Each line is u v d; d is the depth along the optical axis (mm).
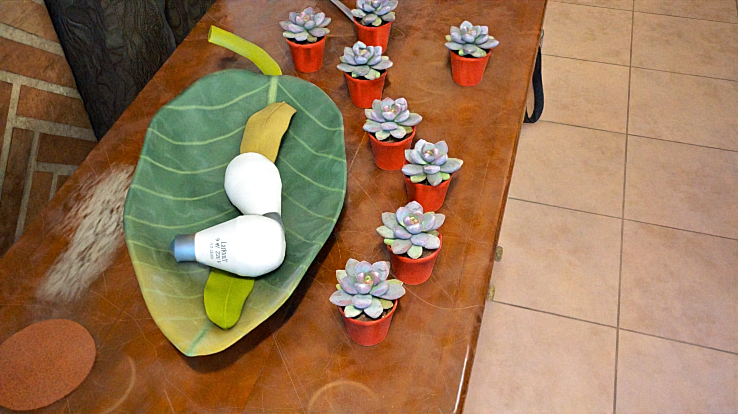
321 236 698
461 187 818
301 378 648
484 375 1551
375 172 837
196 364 660
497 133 884
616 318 1651
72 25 1063
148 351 670
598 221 1864
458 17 1073
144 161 722
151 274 632
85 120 1190
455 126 894
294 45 941
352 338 671
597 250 1795
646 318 1650
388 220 693
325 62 995
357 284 625
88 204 807
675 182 1962
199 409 628
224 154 819
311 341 675
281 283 665
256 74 883
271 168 746
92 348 669
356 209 796
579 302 1684
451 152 860
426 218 685
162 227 711
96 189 823
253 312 634
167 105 789
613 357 1579
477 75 938
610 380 1540
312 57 957
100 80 1130
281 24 949
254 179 730
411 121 803
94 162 856
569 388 1527
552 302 1685
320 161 795
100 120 1199
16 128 1035
